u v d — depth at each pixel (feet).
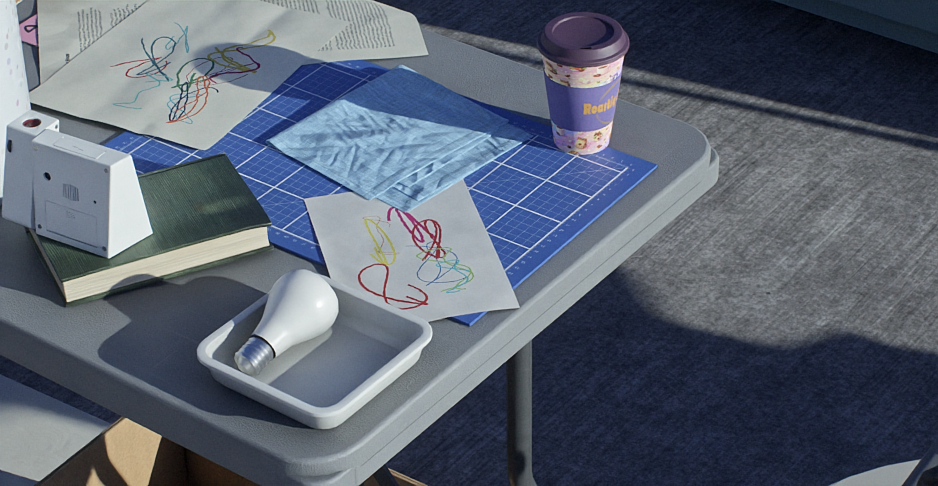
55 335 6.439
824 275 10.784
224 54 7.672
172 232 6.650
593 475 9.646
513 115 7.332
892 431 9.849
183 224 6.681
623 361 10.275
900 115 11.925
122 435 8.654
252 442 6.050
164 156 7.168
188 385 6.246
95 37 7.788
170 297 6.578
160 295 6.586
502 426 9.918
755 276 10.787
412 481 8.329
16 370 10.293
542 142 7.199
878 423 9.894
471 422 9.944
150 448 8.834
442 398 6.304
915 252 10.924
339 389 6.201
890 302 10.603
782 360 10.263
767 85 12.190
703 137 7.227
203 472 9.035
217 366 6.151
